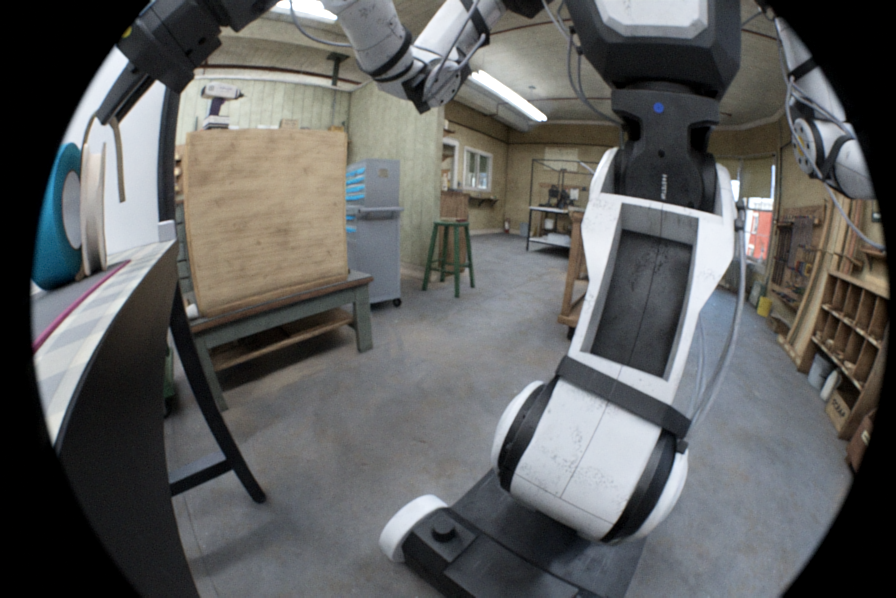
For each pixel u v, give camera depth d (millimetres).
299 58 2809
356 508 675
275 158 921
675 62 170
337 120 3026
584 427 211
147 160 281
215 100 679
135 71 64
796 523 300
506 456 237
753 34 833
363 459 861
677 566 418
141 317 90
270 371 1262
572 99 4563
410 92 317
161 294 158
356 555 531
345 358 1465
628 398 197
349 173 1969
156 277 146
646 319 248
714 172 215
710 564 374
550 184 6818
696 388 238
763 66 1150
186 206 682
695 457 790
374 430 1001
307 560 480
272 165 922
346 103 3023
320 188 1137
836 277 834
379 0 177
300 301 1169
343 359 1453
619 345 260
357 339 1513
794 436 673
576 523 195
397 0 1881
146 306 104
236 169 804
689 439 179
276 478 706
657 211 228
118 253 265
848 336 650
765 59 1025
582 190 6347
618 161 301
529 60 3271
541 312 2248
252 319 994
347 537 578
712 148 3666
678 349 183
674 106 199
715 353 1591
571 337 1763
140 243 320
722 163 3511
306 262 1186
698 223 201
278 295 1072
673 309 232
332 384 1240
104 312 54
